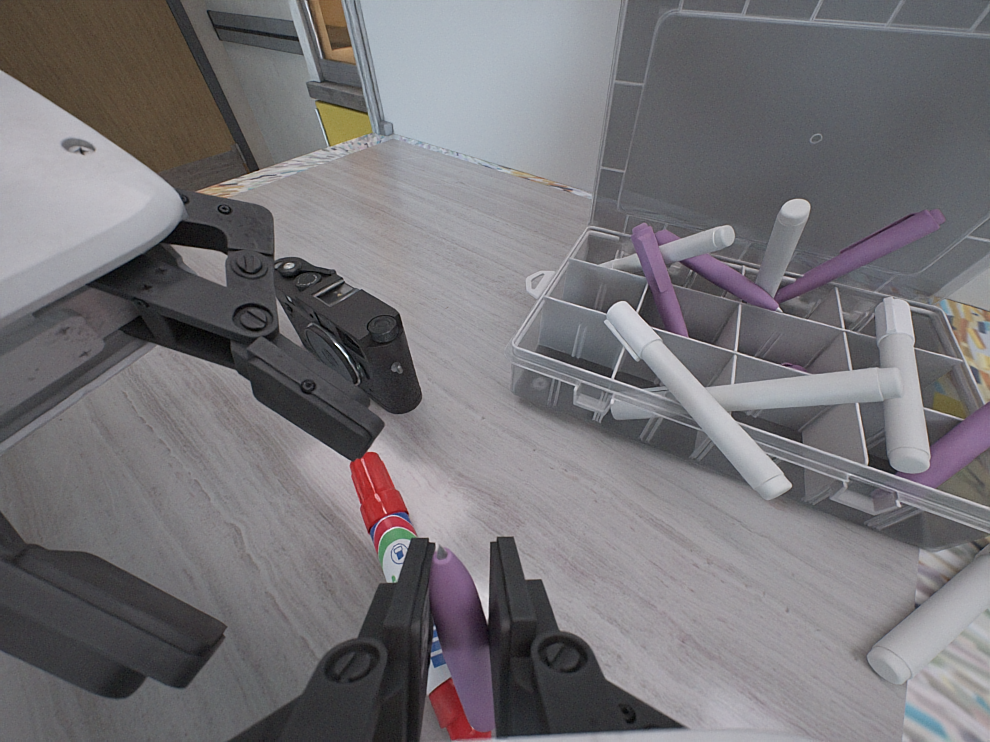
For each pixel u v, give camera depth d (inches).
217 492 9.44
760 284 10.35
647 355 8.71
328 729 2.15
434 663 6.44
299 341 12.99
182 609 3.46
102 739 6.52
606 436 10.34
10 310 2.83
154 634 2.79
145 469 9.89
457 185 21.10
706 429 7.55
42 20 65.51
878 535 8.54
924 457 6.96
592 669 2.64
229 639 7.44
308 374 3.97
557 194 20.17
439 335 13.09
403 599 3.20
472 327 13.33
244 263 4.35
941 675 6.95
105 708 6.79
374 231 17.87
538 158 21.08
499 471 9.71
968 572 7.65
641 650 7.23
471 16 18.73
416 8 20.30
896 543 8.43
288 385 3.88
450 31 19.88
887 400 8.08
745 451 6.94
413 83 23.37
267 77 82.52
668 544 8.48
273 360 3.86
